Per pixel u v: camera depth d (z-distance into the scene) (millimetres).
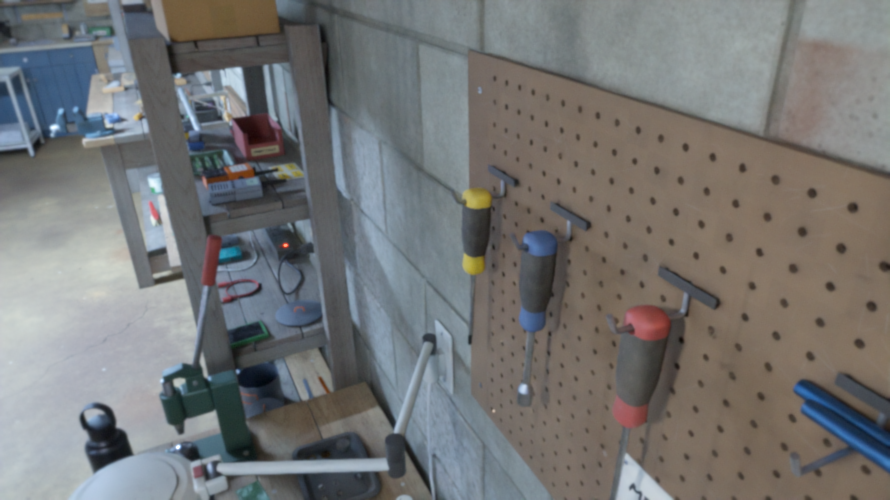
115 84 4119
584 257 602
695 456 519
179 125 1249
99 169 5513
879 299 350
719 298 458
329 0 1266
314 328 1622
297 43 1284
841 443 392
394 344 1387
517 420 819
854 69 363
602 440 643
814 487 417
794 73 397
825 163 362
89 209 4697
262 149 1714
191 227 1339
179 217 1320
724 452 487
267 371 1947
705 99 464
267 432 1458
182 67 1245
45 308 3443
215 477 838
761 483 459
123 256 3986
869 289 354
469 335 778
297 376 2057
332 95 1394
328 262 1515
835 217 364
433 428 1249
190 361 2980
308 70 1315
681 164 463
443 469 1254
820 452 407
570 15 585
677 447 537
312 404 1541
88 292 3588
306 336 1618
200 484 826
